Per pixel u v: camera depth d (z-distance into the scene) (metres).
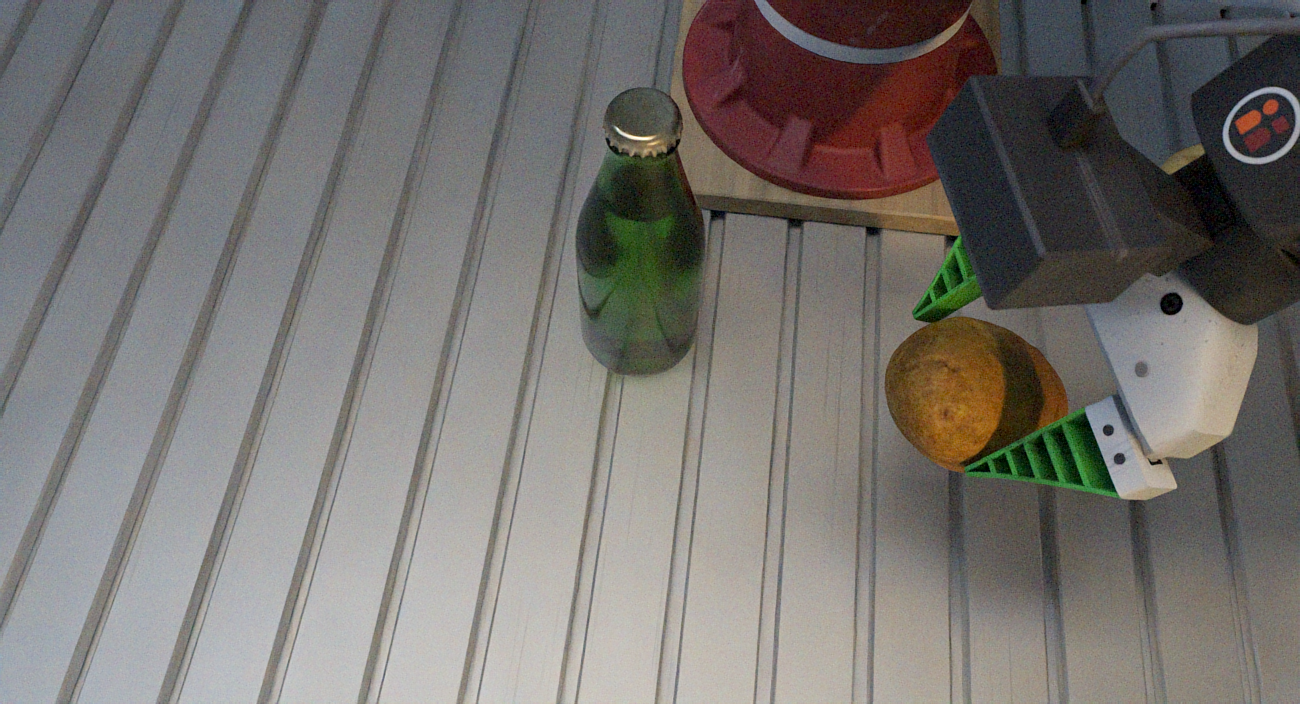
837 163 0.698
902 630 0.585
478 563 0.600
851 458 0.632
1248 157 0.336
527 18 0.809
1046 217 0.317
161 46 0.788
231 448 0.630
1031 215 0.316
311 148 0.734
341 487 0.620
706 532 0.610
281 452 0.629
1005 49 0.785
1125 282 0.337
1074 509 0.619
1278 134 0.330
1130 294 0.412
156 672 0.570
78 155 0.729
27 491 0.617
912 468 0.630
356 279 0.686
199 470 0.624
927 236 0.707
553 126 0.746
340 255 0.694
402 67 0.769
